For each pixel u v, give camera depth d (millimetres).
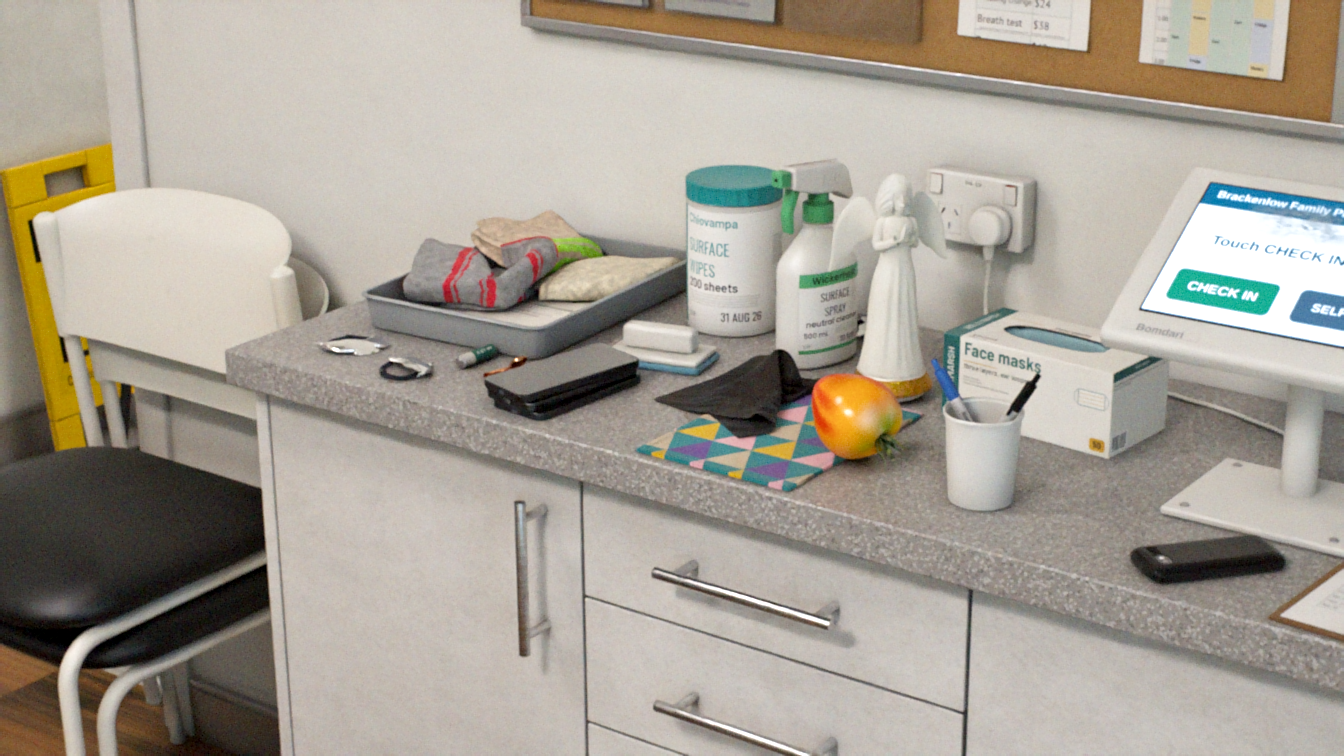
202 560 2852
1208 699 1899
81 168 4613
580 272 2600
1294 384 1887
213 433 3300
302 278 3032
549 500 2289
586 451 2186
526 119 2780
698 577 2199
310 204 3047
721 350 2445
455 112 2846
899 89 2453
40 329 4518
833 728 2151
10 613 2738
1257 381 2299
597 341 2476
